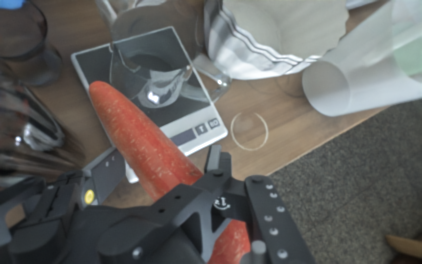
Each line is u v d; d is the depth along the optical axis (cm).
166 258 7.3
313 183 141.0
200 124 30.2
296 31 32.9
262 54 25.0
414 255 138.3
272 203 9.4
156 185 14.4
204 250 10.2
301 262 6.6
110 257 6.5
